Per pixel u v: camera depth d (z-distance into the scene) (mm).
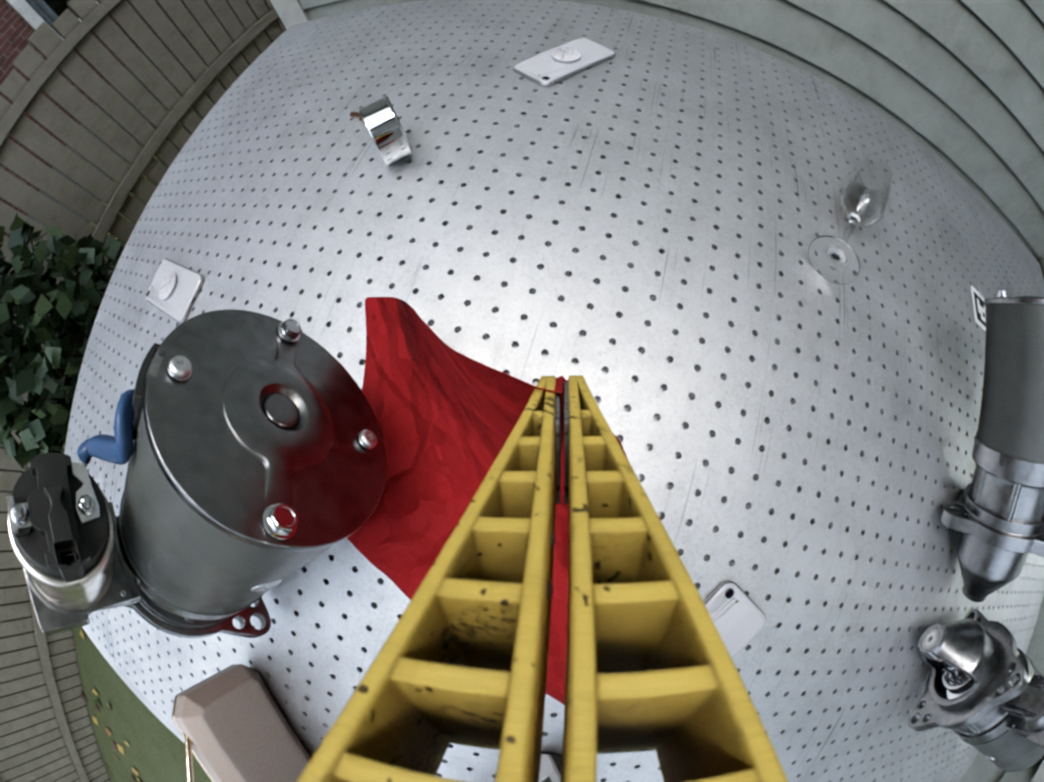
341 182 356
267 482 127
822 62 454
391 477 270
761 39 494
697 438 285
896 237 305
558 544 179
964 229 299
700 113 345
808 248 307
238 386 136
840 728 211
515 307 314
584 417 76
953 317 280
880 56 345
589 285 313
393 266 329
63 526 72
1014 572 131
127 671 267
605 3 563
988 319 182
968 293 282
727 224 316
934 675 183
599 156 338
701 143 336
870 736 199
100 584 97
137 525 118
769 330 296
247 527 109
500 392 115
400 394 276
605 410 294
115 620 283
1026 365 131
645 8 544
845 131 336
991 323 176
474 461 223
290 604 281
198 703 173
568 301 312
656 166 332
